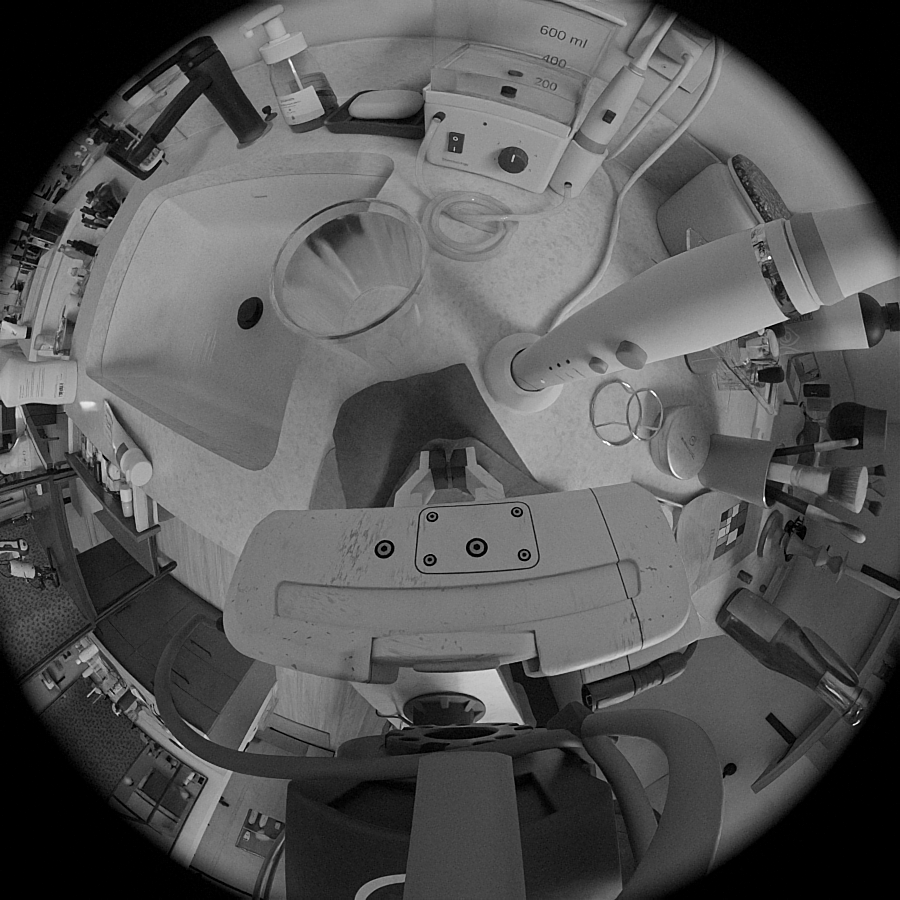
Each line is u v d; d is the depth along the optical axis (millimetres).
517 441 196
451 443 152
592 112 70
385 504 190
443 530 103
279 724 1454
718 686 307
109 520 858
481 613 79
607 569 84
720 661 349
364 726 1435
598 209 166
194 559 1157
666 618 63
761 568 250
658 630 61
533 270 177
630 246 173
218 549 1150
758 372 133
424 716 427
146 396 223
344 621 79
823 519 73
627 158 142
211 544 1145
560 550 91
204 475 189
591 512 101
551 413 194
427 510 111
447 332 183
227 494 193
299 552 98
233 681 798
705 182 86
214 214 230
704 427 177
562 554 90
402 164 154
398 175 157
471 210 166
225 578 1180
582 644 64
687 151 89
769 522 227
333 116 119
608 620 68
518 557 91
